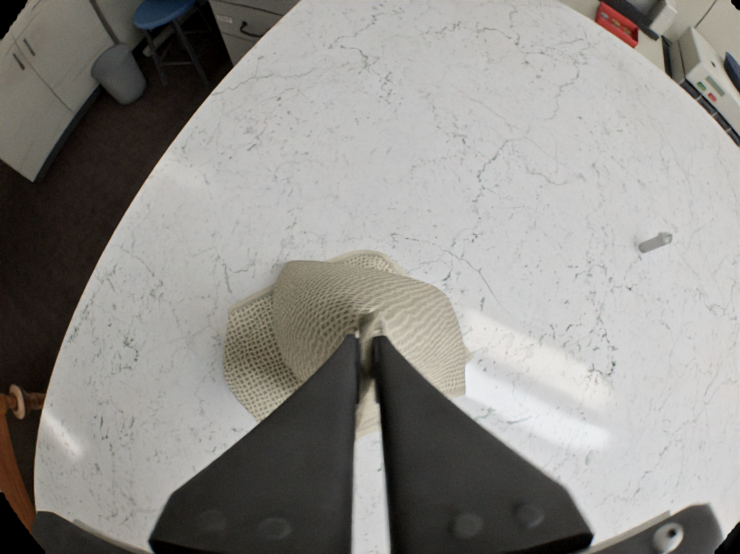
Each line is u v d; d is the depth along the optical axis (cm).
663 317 39.5
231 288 36.8
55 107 109.9
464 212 40.5
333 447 6.6
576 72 47.7
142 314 35.4
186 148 40.2
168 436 32.6
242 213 38.8
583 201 42.1
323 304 19.0
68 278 117.0
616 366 37.6
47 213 122.2
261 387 33.5
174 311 35.8
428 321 22.8
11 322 108.9
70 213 123.2
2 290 111.4
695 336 39.2
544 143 43.7
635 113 47.1
